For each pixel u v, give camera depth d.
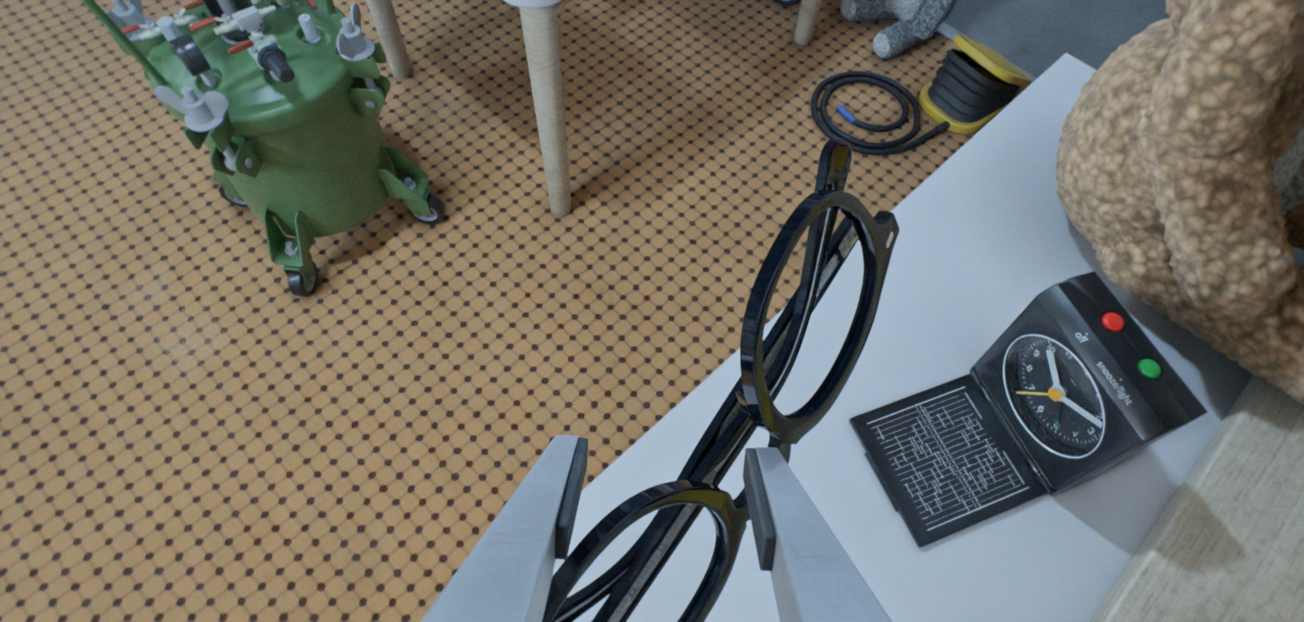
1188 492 0.313
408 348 1.198
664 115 1.478
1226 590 0.292
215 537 1.038
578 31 1.588
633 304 1.259
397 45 1.428
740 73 1.548
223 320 1.206
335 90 1.001
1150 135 0.297
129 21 0.976
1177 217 0.302
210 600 0.998
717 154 1.434
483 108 1.464
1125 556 0.312
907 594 0.300
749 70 1.554
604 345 1.218
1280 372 0.317
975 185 0.410
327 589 1.012
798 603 0.102
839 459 0.327
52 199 1.308
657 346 1.222
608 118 1.467
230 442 1.107
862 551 0.308
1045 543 0.313
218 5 0.959
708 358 1.215
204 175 1.350
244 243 1.282
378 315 1.225
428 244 1.299
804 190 1.400
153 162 1.360
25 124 1.389
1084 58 1.636
